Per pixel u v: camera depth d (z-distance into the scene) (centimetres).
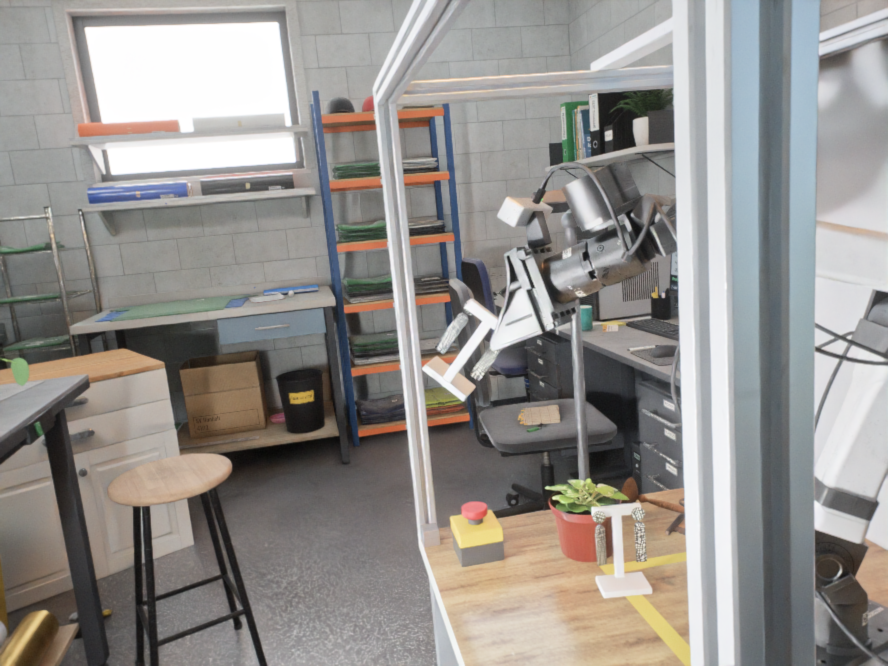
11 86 376.5
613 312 306.7
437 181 425.9
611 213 70.6
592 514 96.9
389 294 398.7
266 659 211.5
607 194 70.3
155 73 400.4
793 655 23.4
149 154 406.3
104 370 274.8
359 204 422.4
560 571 102.5
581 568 102.8
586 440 117.0
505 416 274.8
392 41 411.5
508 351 396.2
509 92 107.1
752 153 20.3
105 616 244.1
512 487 300.0
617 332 281.0
